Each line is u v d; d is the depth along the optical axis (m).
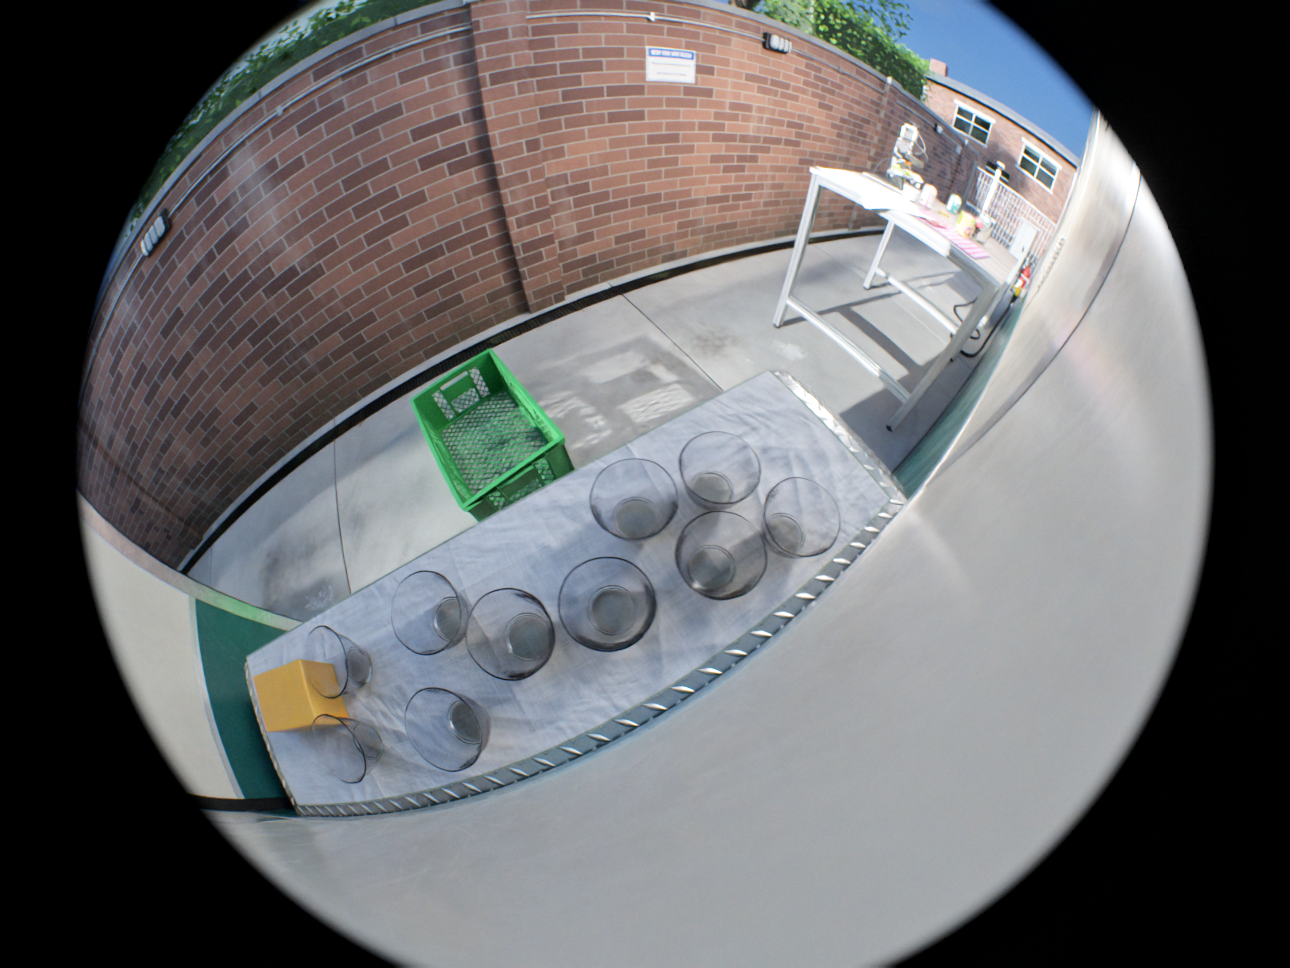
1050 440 0.112
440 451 1.199
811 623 0.289
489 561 0.400
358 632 0.333
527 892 0.052
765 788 0.085
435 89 0.668
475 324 1.726
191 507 0.879
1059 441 0.099
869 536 0.411
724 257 2.200
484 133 0.963
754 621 0.363
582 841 0.095
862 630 0.176
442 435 1.426
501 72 0.729
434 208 1.117
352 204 0.850
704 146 1.515
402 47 0.399
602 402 1.505
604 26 0.708
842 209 2.502
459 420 1.467
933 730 0.054
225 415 0.919
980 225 0.769
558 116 1.057
